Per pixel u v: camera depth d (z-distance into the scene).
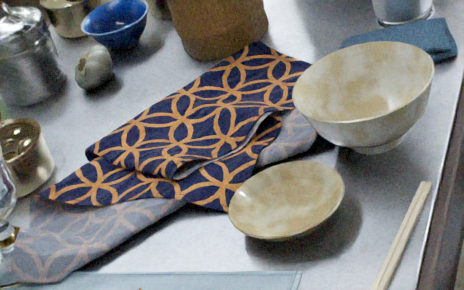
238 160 0.933
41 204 0.978
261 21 1.119
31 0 3.779
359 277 0.786
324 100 0.934
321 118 0.922
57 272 0.880
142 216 0.902
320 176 0.873
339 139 0.870
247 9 1.096
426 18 1.056
